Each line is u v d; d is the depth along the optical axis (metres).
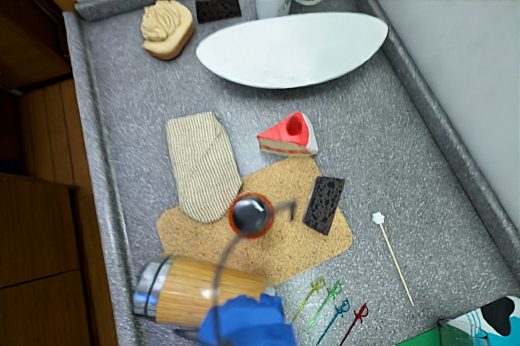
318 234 0.343
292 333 0.134
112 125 0.390
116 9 0.438
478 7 0.275
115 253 0.319
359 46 0.380
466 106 0.328
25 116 1.403
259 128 0.389
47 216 1.042
